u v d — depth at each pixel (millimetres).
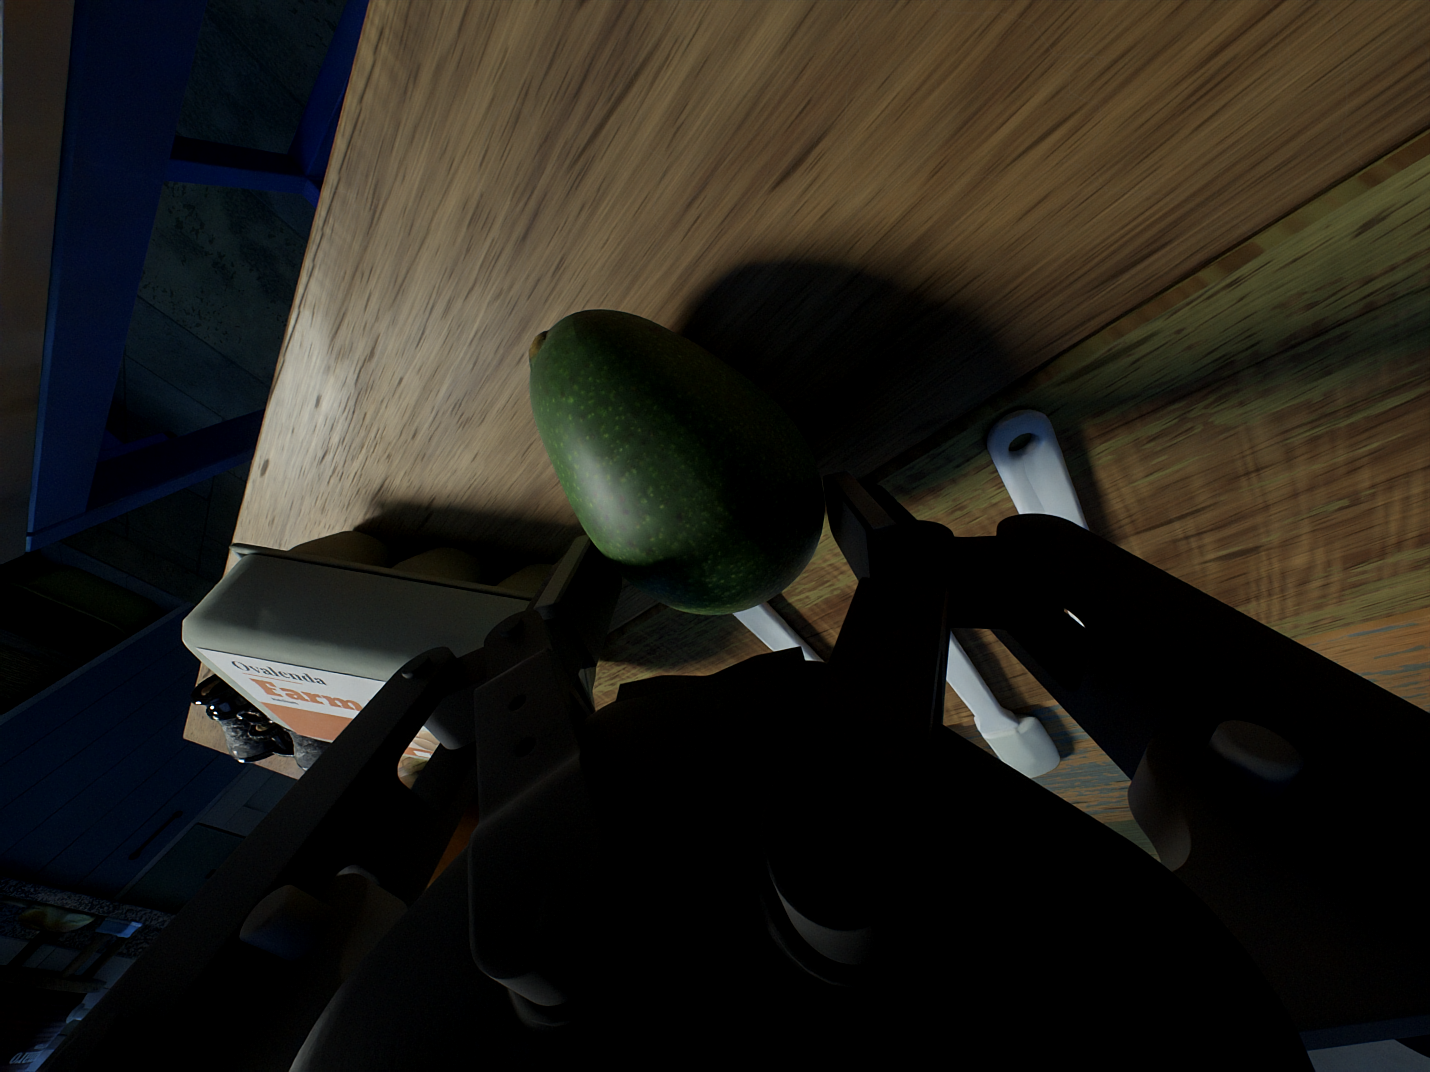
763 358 128
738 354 128
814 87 91
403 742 68
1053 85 87
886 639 51
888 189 100
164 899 1232
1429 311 101
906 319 117
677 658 235
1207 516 142
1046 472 132
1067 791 275
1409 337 105
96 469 322
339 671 147
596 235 114
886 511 96
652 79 94
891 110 92
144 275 908
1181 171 92
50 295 173
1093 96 87
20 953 1216
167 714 1403
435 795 76
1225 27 80
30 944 1231
